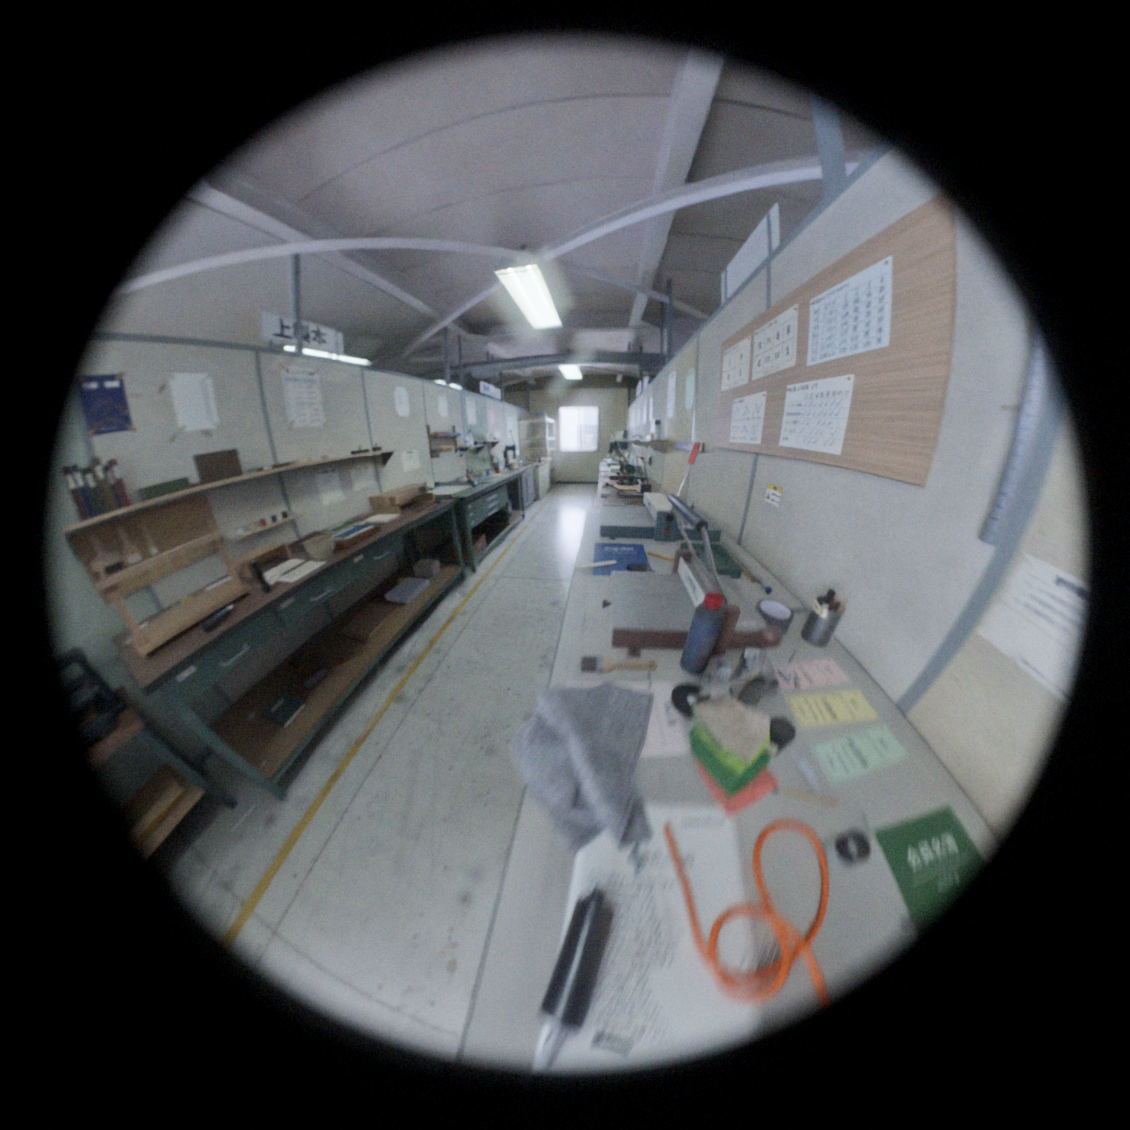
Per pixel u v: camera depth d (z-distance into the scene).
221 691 0.853
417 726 1.157
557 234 1.443
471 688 1.411
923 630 0.303
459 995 0.276
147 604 0.556
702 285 1.998
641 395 4.110
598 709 0.397
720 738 0.336
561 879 0.207
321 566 1.053
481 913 0.500
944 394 0.234
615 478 3.138
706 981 0.098
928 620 0.295
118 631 0.424
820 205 0.332
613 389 6.412
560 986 0.098
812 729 0.340
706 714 0.388
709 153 0.639
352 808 0.740
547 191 1.013
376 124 0.407
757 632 0.520
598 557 1.017
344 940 0.331
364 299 1.867
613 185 0.956
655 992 0.097
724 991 0.086
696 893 0.179
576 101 0.451
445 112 0.441
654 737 0.378
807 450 0.641
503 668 1.562
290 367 1.153
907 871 0.114
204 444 0.776
